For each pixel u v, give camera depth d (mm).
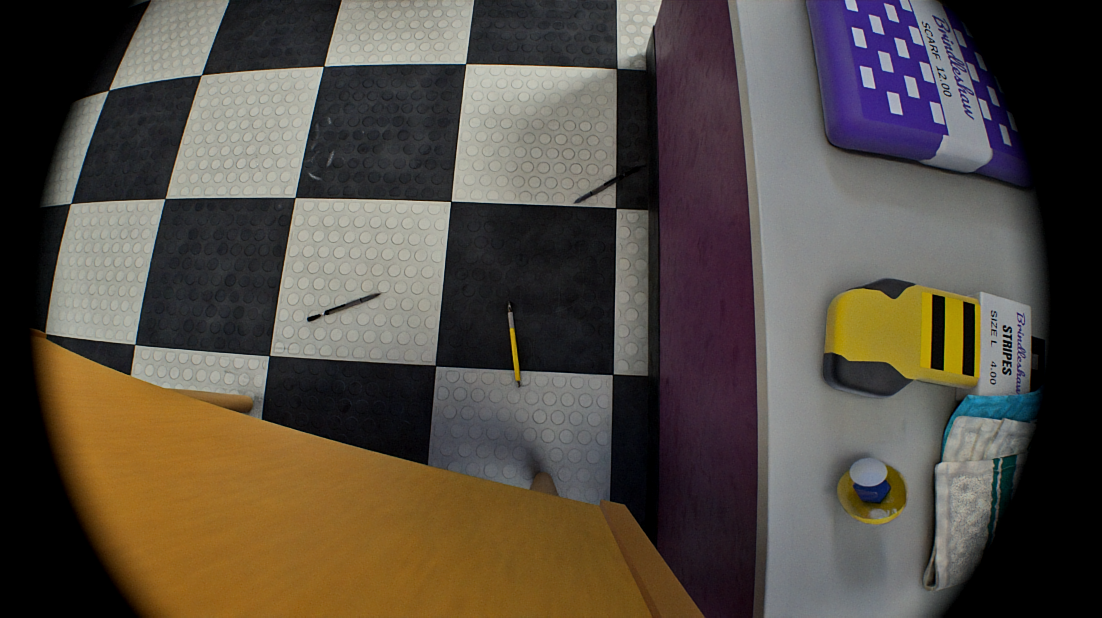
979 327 300
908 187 350
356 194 805
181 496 169
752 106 365
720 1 449
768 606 290
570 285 768
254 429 325
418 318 760
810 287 334
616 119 828
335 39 875
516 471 710
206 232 796
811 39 379
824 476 307
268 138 832
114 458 180
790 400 318
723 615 374
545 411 728
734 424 393
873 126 320
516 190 802
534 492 349
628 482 705
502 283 770
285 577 135
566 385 735
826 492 305
